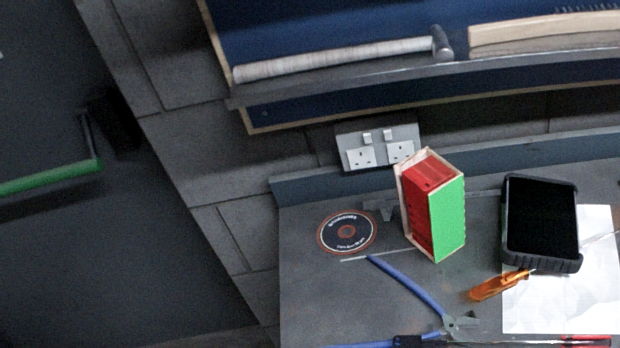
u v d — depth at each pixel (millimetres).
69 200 1094
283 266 978
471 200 1056
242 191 1023
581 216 1031
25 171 997
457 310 926
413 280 958
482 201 1054
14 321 1369
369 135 923
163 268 1352
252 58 779
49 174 929
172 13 702
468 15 796
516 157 1068
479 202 1053
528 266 928
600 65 920
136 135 1004
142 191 1132
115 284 1356
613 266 970
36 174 927
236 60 774
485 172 1086
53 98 886
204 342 1667
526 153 1064
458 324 895
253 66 733
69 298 1354
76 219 1143
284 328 910
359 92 876
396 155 980
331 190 1042
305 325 913
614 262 974
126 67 750
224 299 1515
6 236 1120
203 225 1072
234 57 769
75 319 1431
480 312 923
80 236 1189
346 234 1014
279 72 743
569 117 1037
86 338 1514
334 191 1045
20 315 1356
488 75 899
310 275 966
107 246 1239
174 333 1595
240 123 894
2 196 928
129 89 783
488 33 770
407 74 742
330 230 1017
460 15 794
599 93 999
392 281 958
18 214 1081
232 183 1001
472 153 1037
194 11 709
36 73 834
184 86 807
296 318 920
